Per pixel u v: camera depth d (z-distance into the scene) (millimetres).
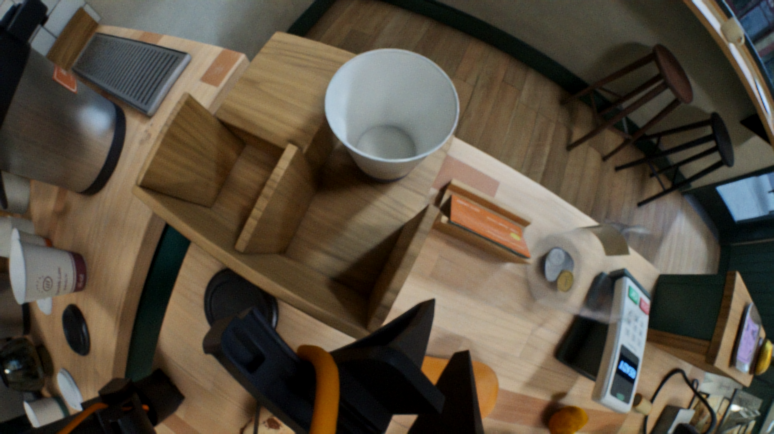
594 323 261
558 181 1264
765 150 413
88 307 258
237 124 218
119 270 271
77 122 197
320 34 1353
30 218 270
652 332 252
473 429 102
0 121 74
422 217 161
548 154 1284
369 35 1356
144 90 295
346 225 276
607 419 253
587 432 251
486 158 302
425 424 120
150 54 306
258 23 982
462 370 138
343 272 270
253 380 56
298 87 224
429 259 285
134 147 296
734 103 489
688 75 652
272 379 61
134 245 277
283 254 260
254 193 279
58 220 275
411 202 281
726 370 115
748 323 119
